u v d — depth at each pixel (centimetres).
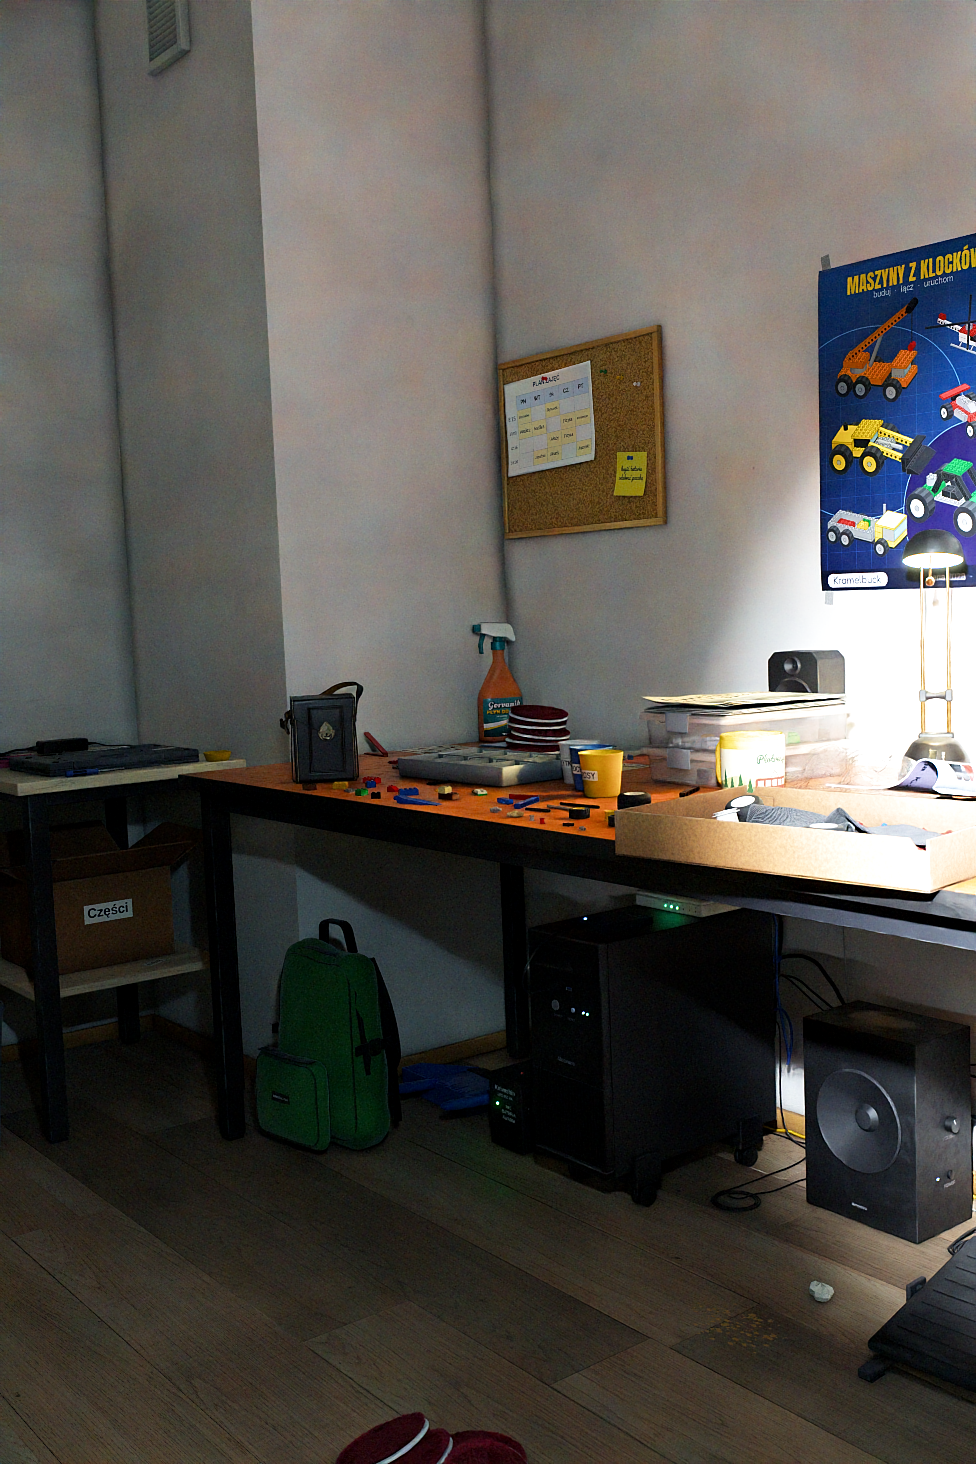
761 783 210.3
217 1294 227.2
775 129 269.0
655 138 292.9
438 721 333.0
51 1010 293.5
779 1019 287.1
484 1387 197.2
